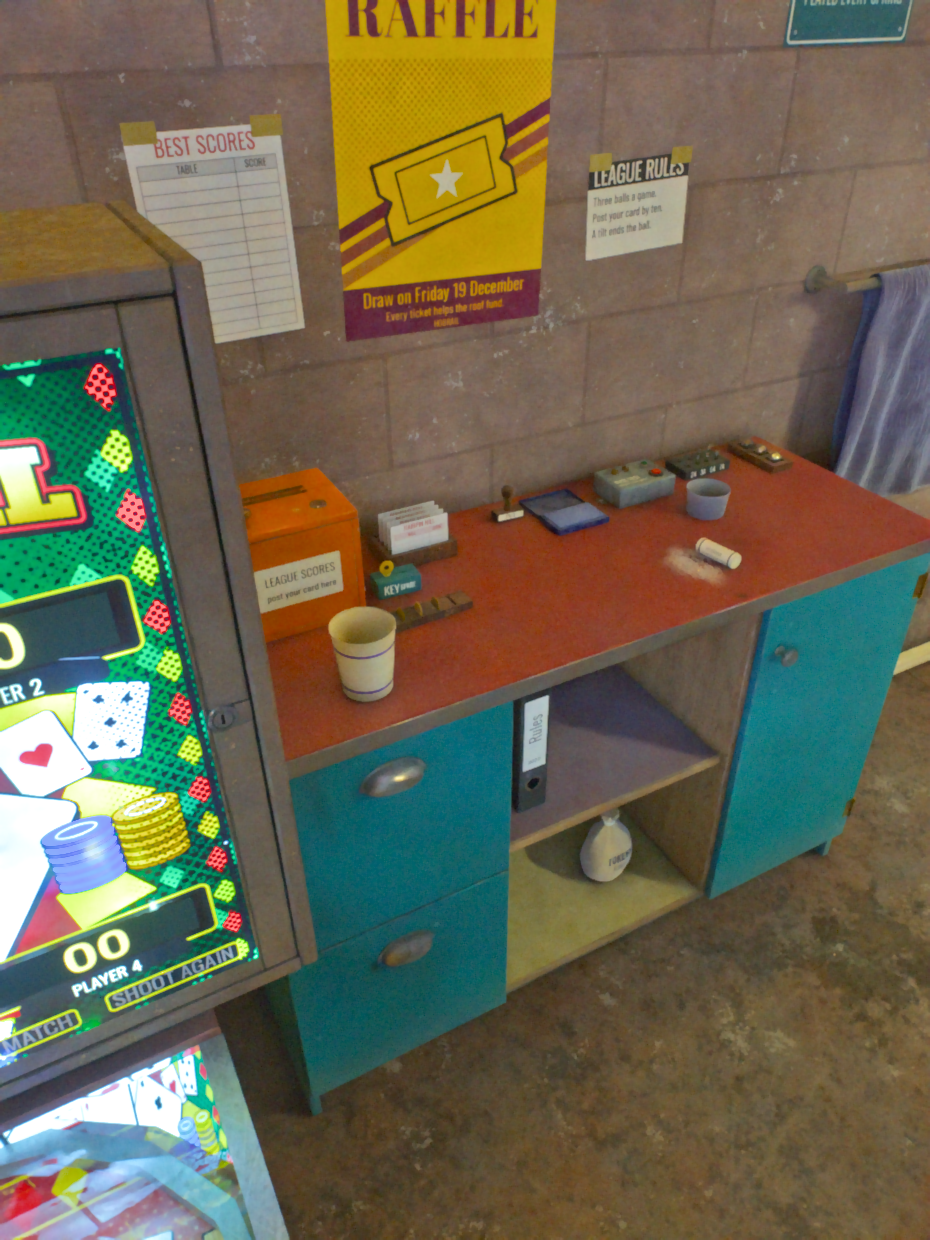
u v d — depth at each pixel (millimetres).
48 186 1141
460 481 1671
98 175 1161
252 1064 1736
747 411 1937
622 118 1465
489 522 1659
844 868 2112
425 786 1317
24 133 1103
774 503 1708
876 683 1804
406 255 1407
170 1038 893
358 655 1178
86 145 1139
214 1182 894
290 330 1379
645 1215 1511
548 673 1289
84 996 796
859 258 1869
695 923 1990
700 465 1806
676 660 1776
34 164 1123
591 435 1765
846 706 1793
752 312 1804
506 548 1578
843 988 1855
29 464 552
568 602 1433
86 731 664
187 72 1151
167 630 654
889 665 1793
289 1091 1692
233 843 790
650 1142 1608
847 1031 1777
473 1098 1677
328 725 1193
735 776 1727
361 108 1270
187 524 621
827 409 2057
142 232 607
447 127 1339
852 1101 1664
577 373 1675
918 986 1856
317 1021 1478
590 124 1444
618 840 1905
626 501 1692
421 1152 1599
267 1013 1824
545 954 1806
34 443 548
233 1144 832
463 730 1295
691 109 1516
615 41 1396
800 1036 1770
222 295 1306
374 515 1619
